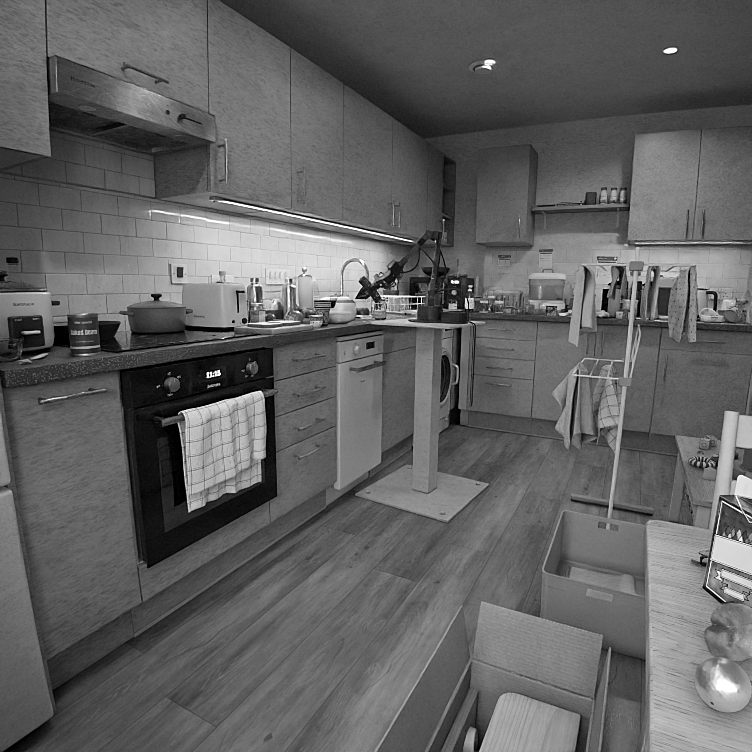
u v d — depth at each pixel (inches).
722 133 116.98
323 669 54.41
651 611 20.33
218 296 75.50
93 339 48.78
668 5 81.10
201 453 56.38
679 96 121.11
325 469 89.82
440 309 95.97
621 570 73.17
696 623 19.46
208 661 55.06
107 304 72.30
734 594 19.93
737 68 102.90
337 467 93.61
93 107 54.25
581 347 132.38
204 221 87.21
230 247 93.55
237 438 62.16
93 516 49.86
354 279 135.90
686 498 85.93
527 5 84.10
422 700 29.39
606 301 140.14
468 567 75.58
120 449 52.11
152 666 53.86
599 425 81.37
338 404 91.19
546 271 154.61
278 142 83.88
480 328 144.83
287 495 80.13
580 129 143.57
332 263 125.41
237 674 53.27
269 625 61.63
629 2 81.17
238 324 78.27
